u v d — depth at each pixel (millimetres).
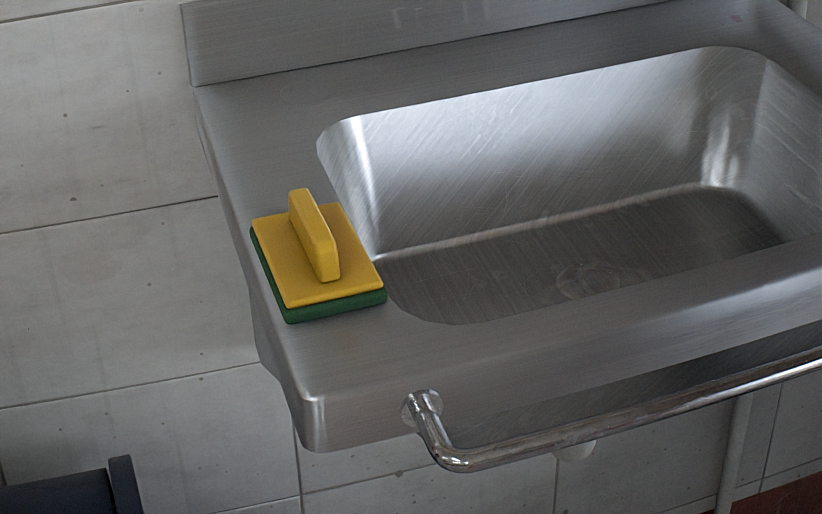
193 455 1191
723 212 984
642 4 1074
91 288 1089
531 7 1051
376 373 662
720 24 1024
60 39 992
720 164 1012
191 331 1129
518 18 1053
